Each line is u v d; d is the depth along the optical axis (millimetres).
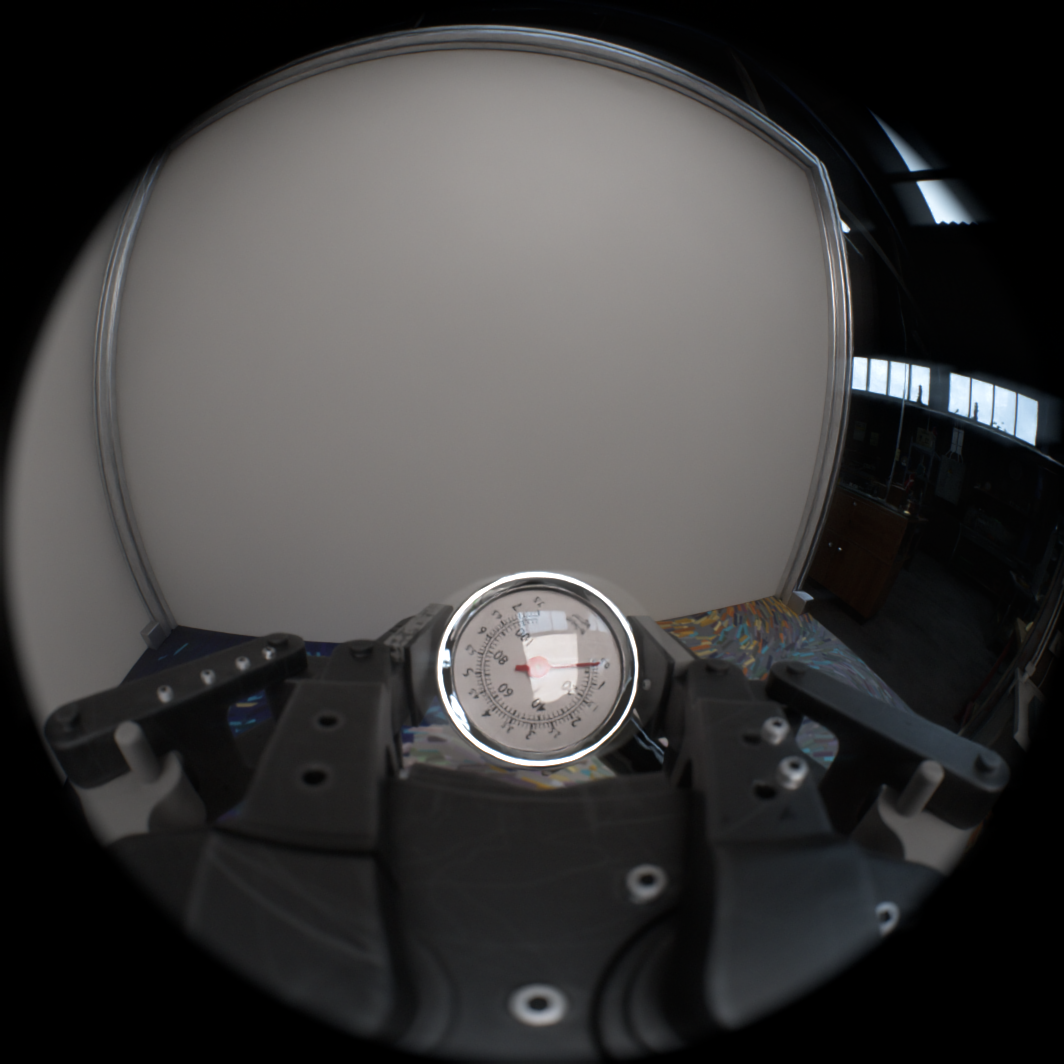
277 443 272
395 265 225
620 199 221
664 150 179
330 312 230
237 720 224
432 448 316
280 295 202
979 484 1422
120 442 175
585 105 136
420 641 67
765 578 509
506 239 234
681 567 446
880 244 1223
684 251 258
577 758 63
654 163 192
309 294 214
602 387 321
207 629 337
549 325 284
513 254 243
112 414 144
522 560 390
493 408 311
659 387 330
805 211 212
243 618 345
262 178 103
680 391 336
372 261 217
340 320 237
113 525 185
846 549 1705
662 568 439
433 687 76
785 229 236
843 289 251
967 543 1795
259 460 273
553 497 364
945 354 1537
